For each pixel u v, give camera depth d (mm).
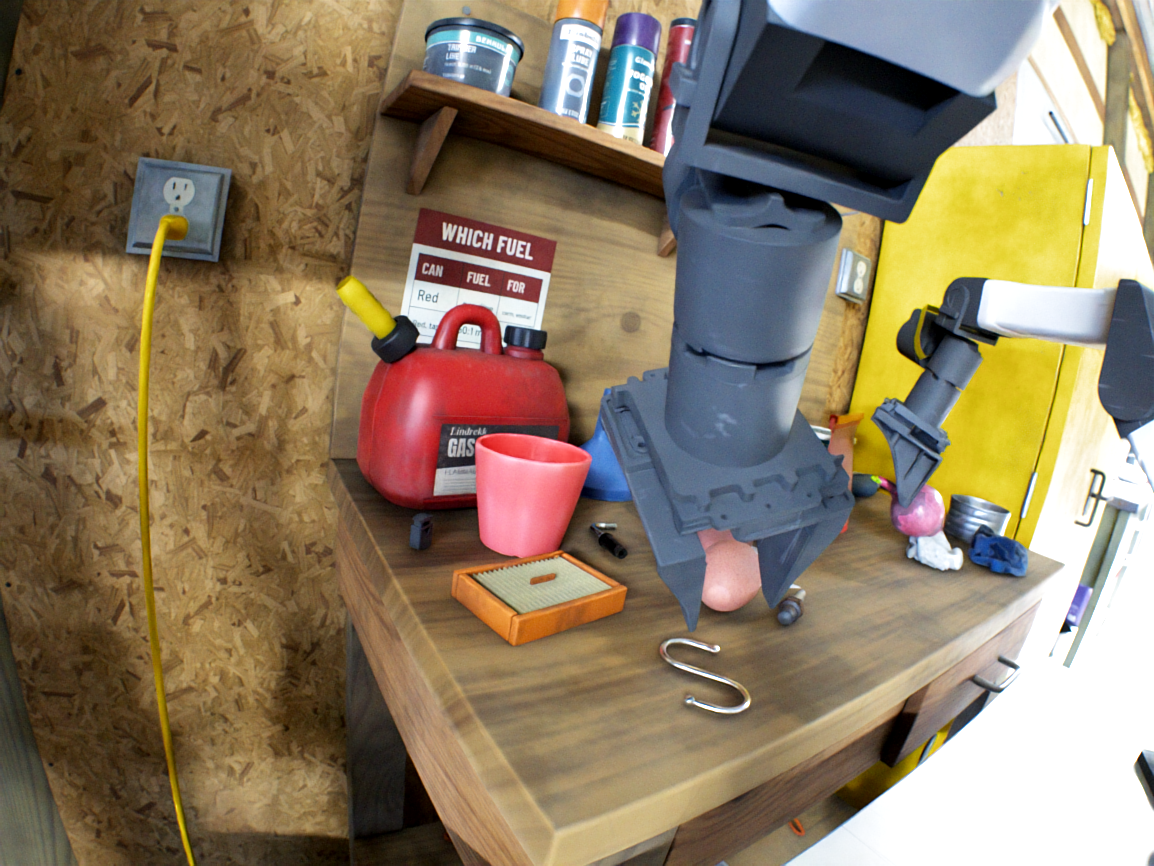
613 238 834
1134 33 2493
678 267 202
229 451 656
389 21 615
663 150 740
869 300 1275
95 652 604
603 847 247
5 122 422
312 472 721
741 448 231
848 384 1303
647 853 311
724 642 427
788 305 183
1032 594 638
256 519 693
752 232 173
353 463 702
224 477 659
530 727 298
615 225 830
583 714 317
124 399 573
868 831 292
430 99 551
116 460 581
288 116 591
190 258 547
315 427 709
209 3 501
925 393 633
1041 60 1990
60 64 436
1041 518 920
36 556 544
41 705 569
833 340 1179
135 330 563
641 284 881
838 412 1307
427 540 502
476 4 635
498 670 347
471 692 319
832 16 104
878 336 1238
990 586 624
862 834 289
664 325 925
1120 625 2637
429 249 699
